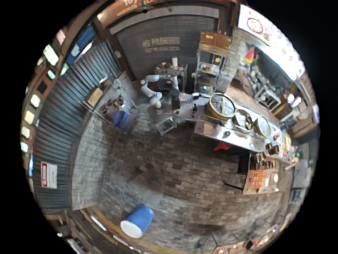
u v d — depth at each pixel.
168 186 1.683
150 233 1.186
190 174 1.729
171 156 1.917
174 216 1.388
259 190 0.703
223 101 1.045
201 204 1.434
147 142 2.095
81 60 0.561
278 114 1.584
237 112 1.188
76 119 0.990
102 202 1.544
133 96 2.433
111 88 1.545
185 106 1.336
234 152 1.754
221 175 1.617
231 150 1.781
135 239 1.052
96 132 1.491
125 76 1.789
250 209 1.029
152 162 1.909
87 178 1.256
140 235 0.718
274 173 0.716
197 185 1.620
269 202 0.820
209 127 1.146
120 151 2.083
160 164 1.877
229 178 1.553
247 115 1.141
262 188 0.712
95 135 1.479
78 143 1.067
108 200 1.581
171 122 2.219
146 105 2.519
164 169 1.828
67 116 0.757
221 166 1.692
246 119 1.096
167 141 2.049
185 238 1.057
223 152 1.798
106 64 1.169
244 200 1.223
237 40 0.677
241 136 1.056
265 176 0.779
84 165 1.204
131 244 0.924
